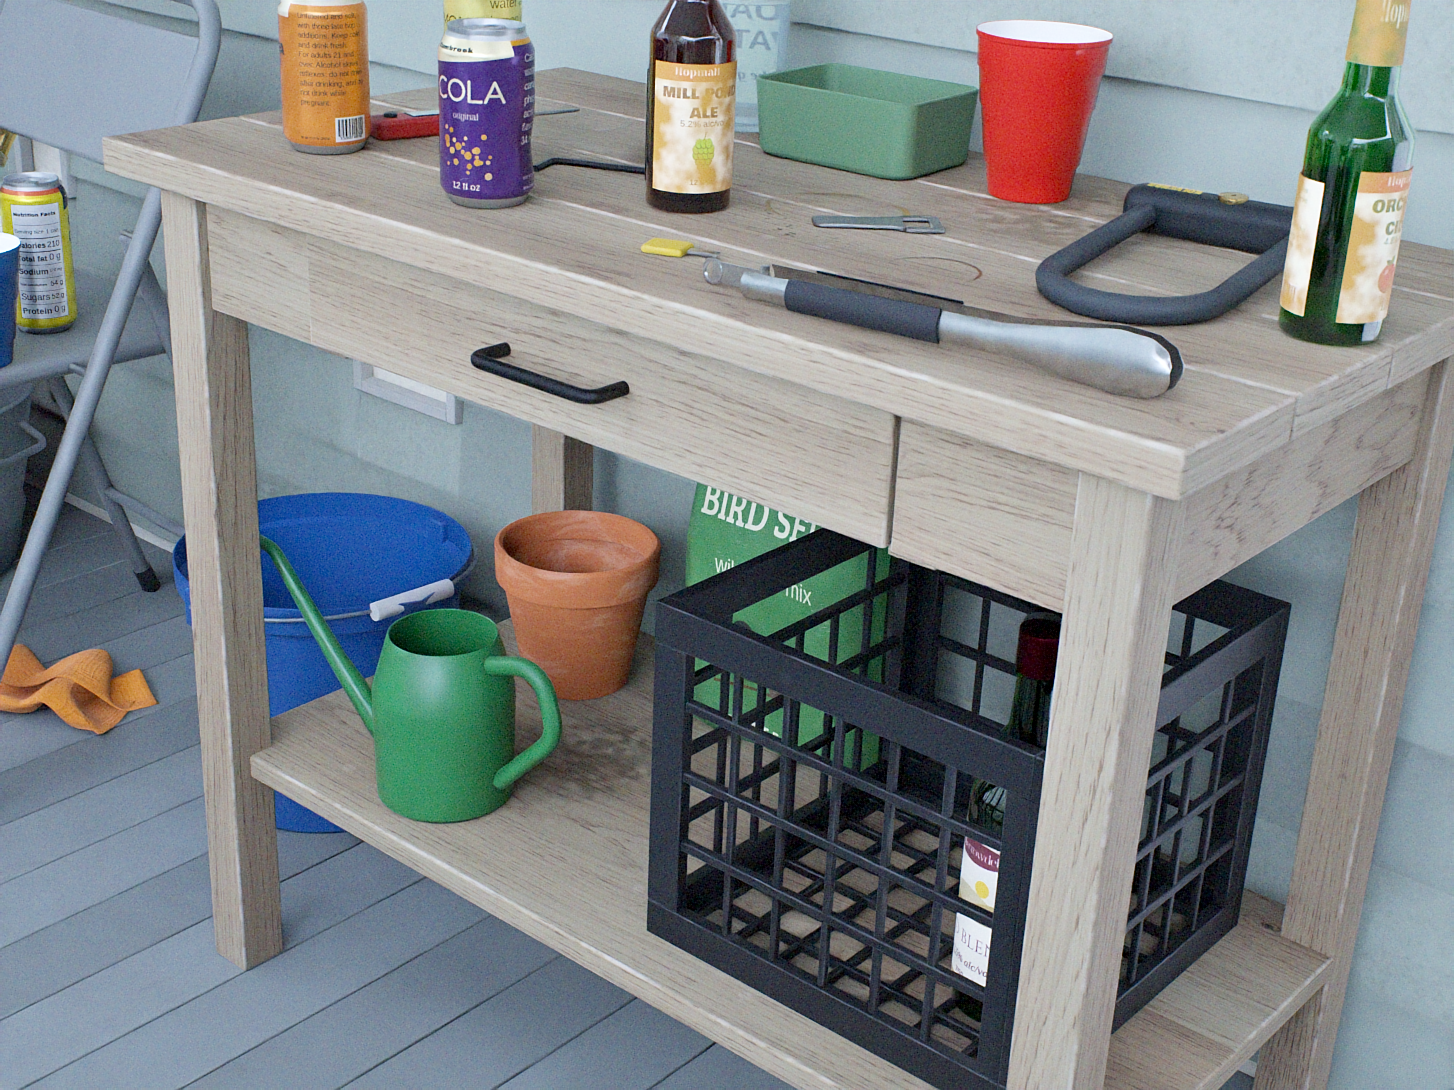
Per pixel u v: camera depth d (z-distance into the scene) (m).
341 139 1.506
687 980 1.472
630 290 1.217
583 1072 1.710
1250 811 1.519
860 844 1.655
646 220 1.373
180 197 1.545
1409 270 1.335
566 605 1.797
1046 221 1.418
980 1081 1.340
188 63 1.960
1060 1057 1.200
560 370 1.327
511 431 2.137
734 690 1.394
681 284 1.232
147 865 1.975
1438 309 1.251
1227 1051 1.422
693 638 1.402
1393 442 1.334
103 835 2.021
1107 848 1.139
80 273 2.263
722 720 1.409
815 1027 1.427
